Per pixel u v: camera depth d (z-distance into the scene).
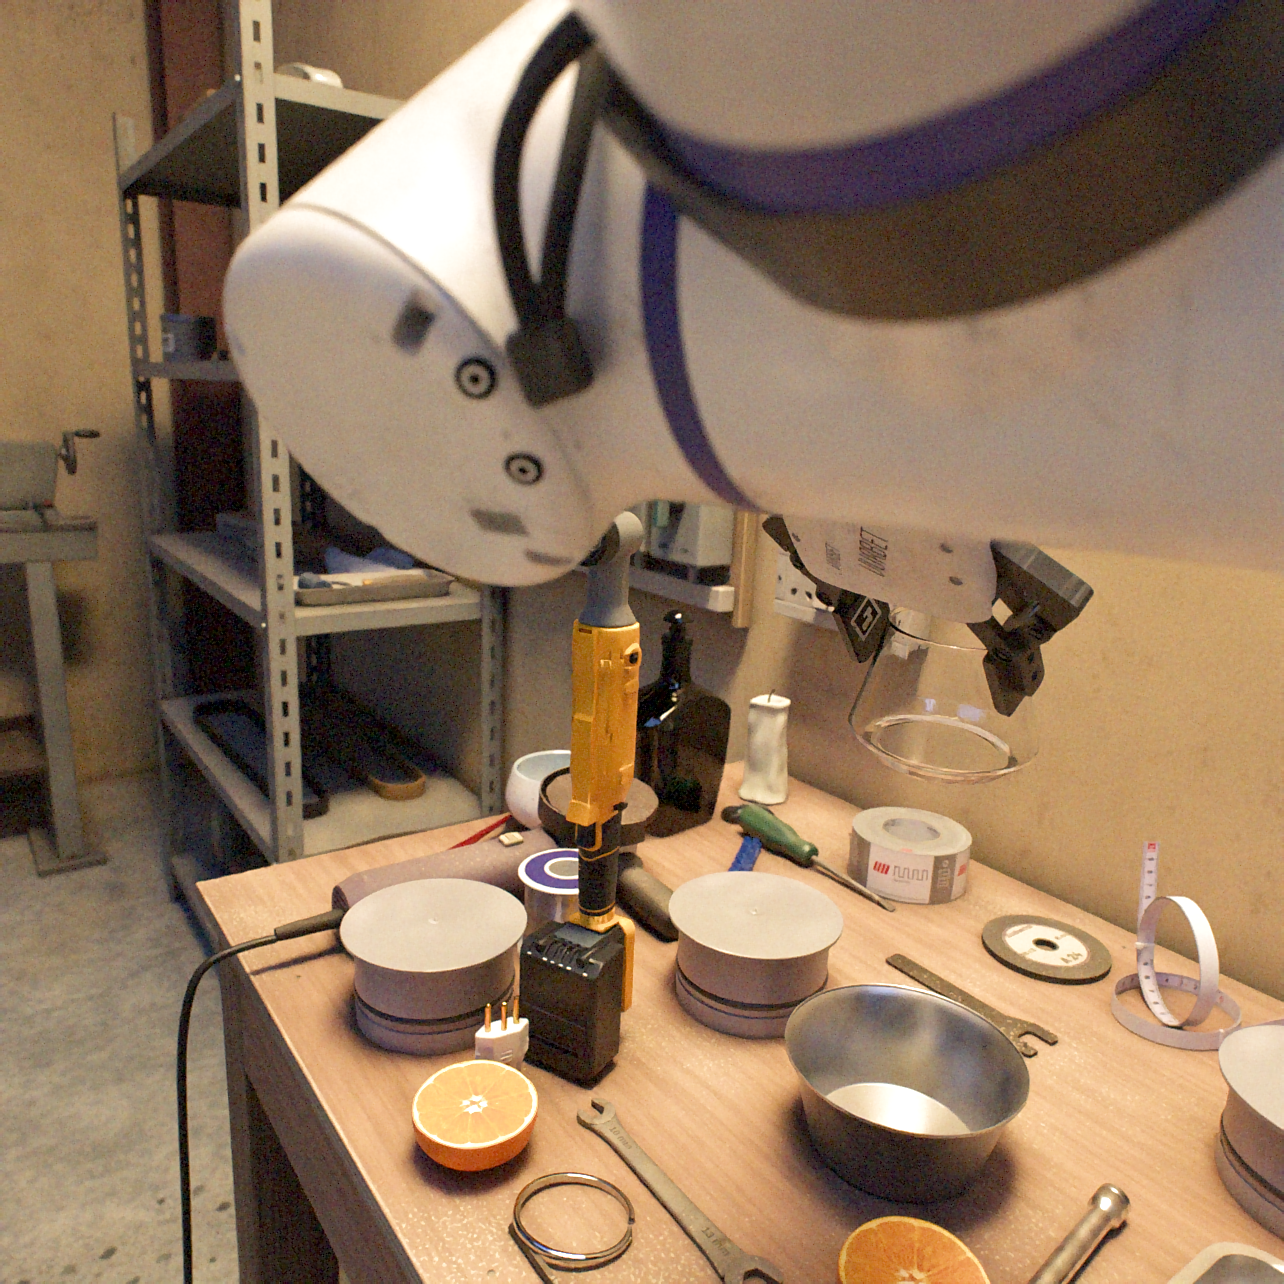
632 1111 0.619
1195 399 0.132
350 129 1.641
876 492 0.178
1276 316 0.122
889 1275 0.472
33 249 2.818
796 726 1.193
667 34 0.100
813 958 0.695
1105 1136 0.615
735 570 1.223
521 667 1.741
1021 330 0.130
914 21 0.089
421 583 1.708
